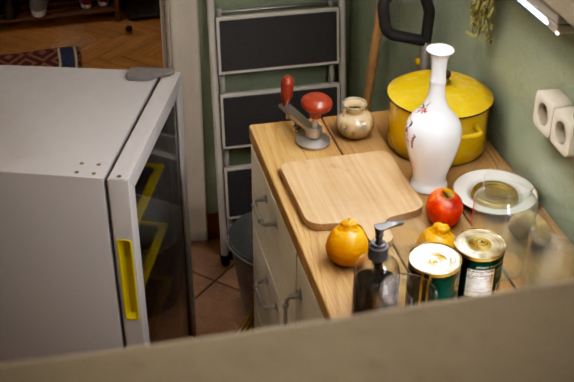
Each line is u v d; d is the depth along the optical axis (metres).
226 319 2.816
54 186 1.864
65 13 4.673
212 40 2.733
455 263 1.414
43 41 4.545
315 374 0.165
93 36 4.587
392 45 2.525
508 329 0.174
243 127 2.857
